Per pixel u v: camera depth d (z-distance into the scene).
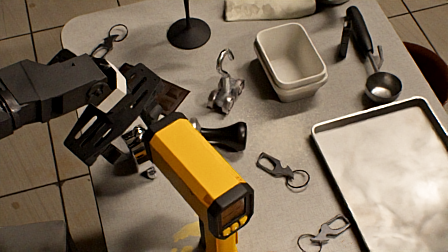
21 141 1.982
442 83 1.554
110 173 1.038
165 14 1.234
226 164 0.823
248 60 1.162
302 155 1.045
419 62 1.596
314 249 0.953
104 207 1.004
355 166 1.027
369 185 1.007
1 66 2.156
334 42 1.180
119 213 0.997
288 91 1.055
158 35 1.204
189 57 1.171
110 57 1.177
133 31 1.212
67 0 2.322
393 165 1.026
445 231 0.959
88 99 0.792
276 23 1.211
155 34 1.205
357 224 0.951
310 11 1.211
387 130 1.064
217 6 1.241
